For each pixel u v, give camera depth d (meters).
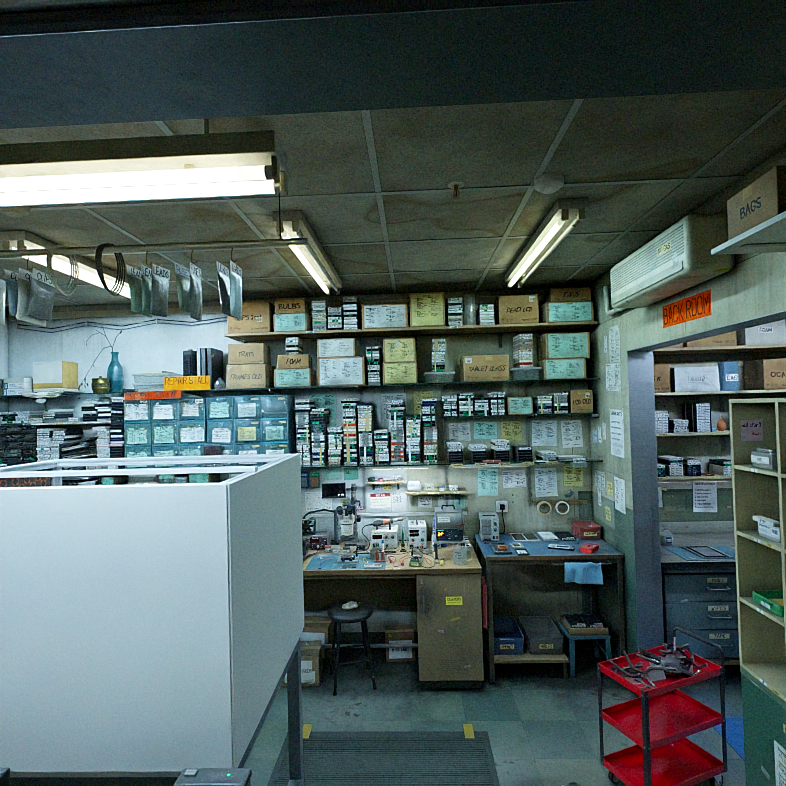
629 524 3.073
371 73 0.706
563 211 2.106
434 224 2.368
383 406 3.786
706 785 2.300
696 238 1.995
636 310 2.895
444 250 2.770
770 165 1.797
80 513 1.333
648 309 2.748
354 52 0.663
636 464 3.012
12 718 1.329
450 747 2.597
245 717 1.400
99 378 3.622
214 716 1.310
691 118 1.531
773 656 1.605
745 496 1.618
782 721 1.437
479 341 3.766
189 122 1.479
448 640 3.098
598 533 3.490
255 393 3.831
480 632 3.091
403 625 3.673
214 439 3.582
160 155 1.030
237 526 1.379
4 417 3.702
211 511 1.320
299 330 3.550
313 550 3.568
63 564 1.332
